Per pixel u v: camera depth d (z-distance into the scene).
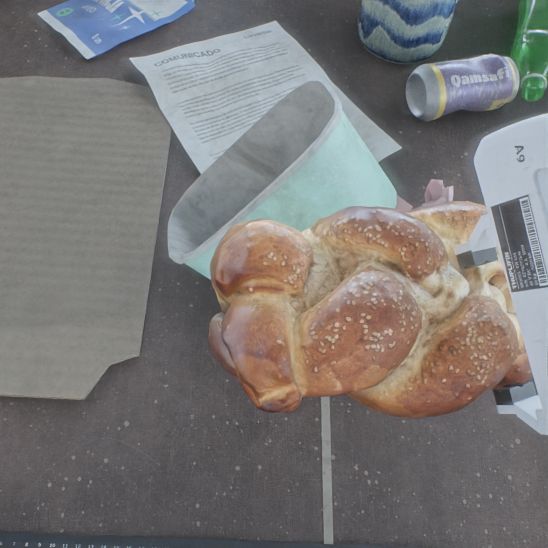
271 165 0.659
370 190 0.554
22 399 0.599
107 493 0.561
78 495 0.558
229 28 0.890
